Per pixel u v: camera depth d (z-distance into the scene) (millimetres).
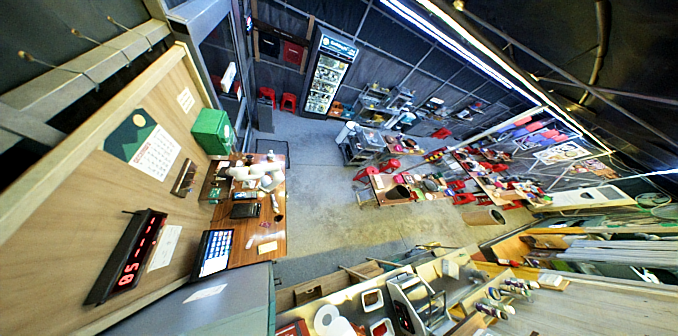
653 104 762
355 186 2975
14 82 304
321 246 2082
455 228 3342
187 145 769
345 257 2114
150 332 374
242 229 1185
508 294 1342
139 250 471
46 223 297
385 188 2293
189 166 775
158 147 575
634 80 706
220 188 988
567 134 5121
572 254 2359
